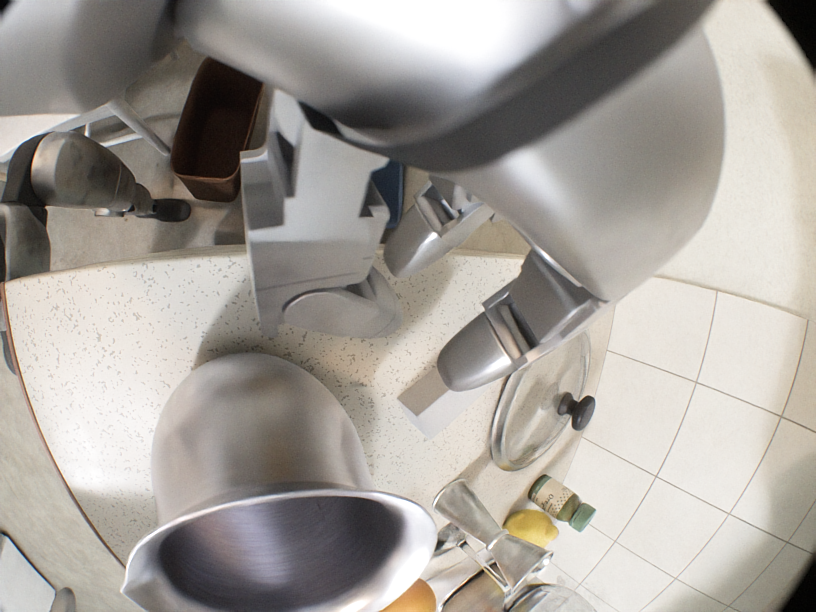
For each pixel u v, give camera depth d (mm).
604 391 367
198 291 121
